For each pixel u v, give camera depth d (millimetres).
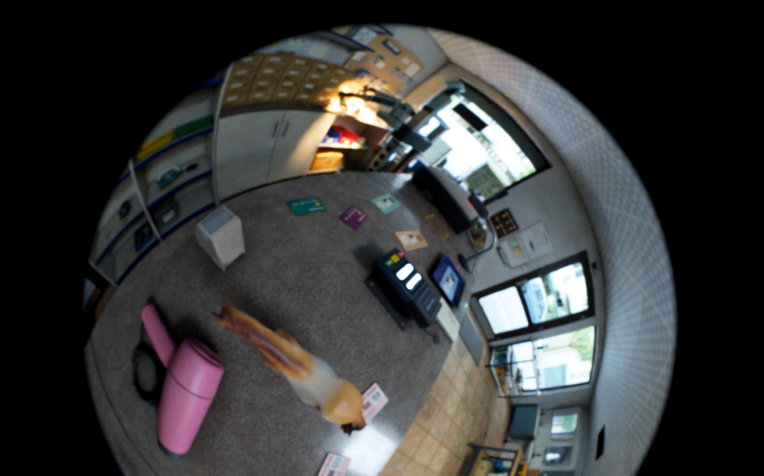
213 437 135
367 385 312
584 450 968
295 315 267
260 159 718
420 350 412
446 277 557
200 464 98
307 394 150
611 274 573
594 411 1147
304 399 152
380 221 447
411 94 765
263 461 171
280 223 278
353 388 173
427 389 397
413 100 844
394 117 683
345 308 324
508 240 1611
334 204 367
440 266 551
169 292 131
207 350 150
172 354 104
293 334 259
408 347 392
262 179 942
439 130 798
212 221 132
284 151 810
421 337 424
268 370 222
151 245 352
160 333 96
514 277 1855
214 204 750
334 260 333
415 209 593
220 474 114
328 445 240
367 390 308
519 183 1098
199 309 169
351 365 305
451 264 595
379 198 475
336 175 398
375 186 489
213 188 612
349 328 320
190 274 161
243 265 226
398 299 358
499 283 2060
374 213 442
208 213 180
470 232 972
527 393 2848
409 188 635
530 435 2281
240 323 99
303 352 155
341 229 361
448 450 1657
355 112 778
